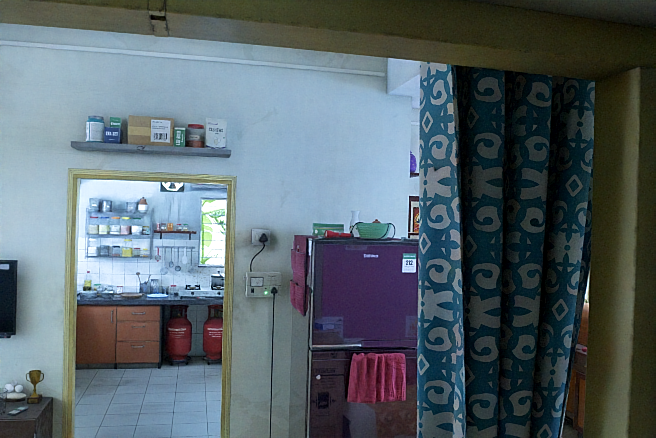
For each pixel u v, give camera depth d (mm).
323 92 3693
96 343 6440
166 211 7175
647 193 732
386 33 649
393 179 3805
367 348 3024
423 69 892
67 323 3338
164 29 650
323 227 3323
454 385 857
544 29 696
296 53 3652
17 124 3273
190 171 3503
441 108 853
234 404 3569
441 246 859
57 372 3328
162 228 7078
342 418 2940
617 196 764
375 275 2978
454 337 852
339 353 2935
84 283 6845
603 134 794
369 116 3765
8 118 3262
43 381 3310
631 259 735
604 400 773
